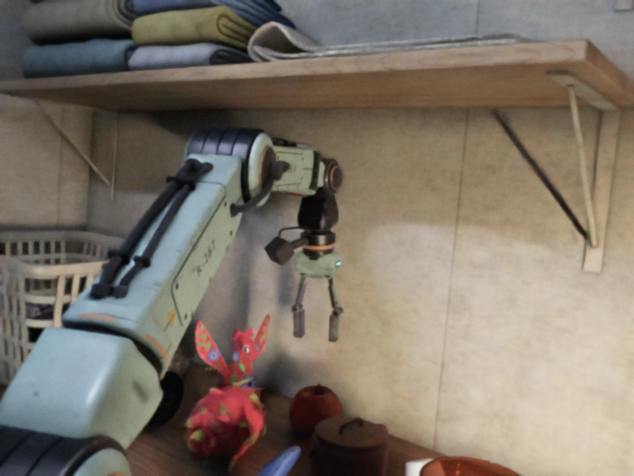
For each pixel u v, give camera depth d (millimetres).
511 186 727
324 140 898
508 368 733
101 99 1014
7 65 1120
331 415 784
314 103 833
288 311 945
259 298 983
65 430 287
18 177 1160
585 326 679
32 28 995
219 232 432
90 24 886
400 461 751
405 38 812
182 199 422
